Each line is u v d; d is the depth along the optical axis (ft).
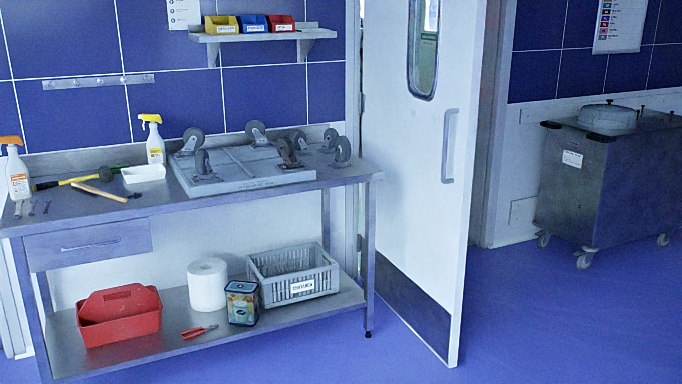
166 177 8.083
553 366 8.605
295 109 9.646
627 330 9.516
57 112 8.061
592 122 11.214
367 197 8.506
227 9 8.648
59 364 7.522
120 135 8.536
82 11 7.806
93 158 8.375
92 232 6.793
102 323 7.784
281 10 9.015
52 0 7.608
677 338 9.281
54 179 8.008
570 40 11.871
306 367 8.609
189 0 8.356
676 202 11.992
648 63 13.147
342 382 8.272
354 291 9.387
